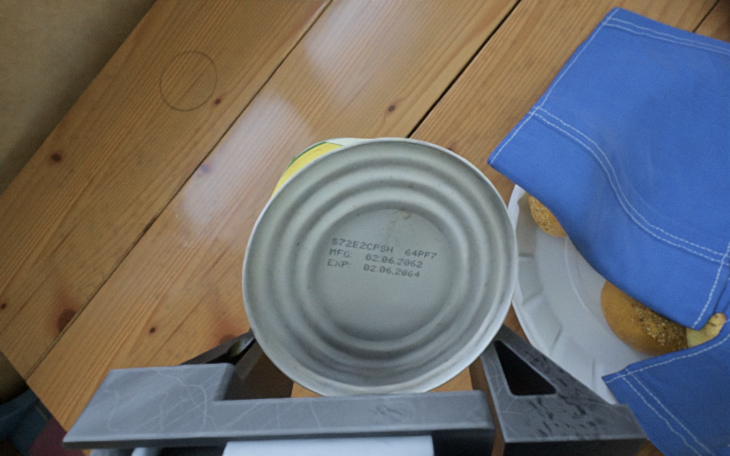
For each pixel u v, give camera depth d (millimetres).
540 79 294
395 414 68
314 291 94
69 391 329
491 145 294
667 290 212
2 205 364
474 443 67
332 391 101
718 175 240
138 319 326
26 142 398
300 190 87
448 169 92
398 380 104
